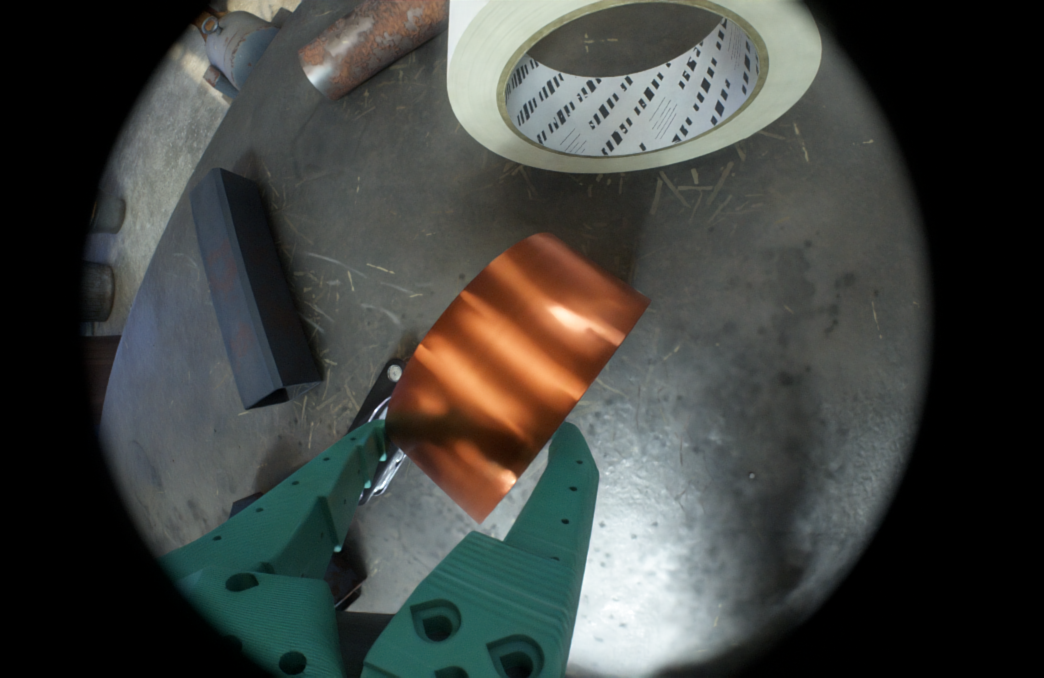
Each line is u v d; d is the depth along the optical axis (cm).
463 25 8.3
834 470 13.1
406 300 19.2
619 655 15.2
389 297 19.5
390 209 19.8
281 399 20.6
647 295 15.7
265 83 23.7
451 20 9.3
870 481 12.6
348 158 20.9
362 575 19.1
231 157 24.2
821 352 13.6
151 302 26.5
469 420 8.5
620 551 15.5
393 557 18.8
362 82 20.1
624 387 15.8
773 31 7.6
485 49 8.9
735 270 14.7
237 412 22.7
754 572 13.8
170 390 25.2
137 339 27.1
